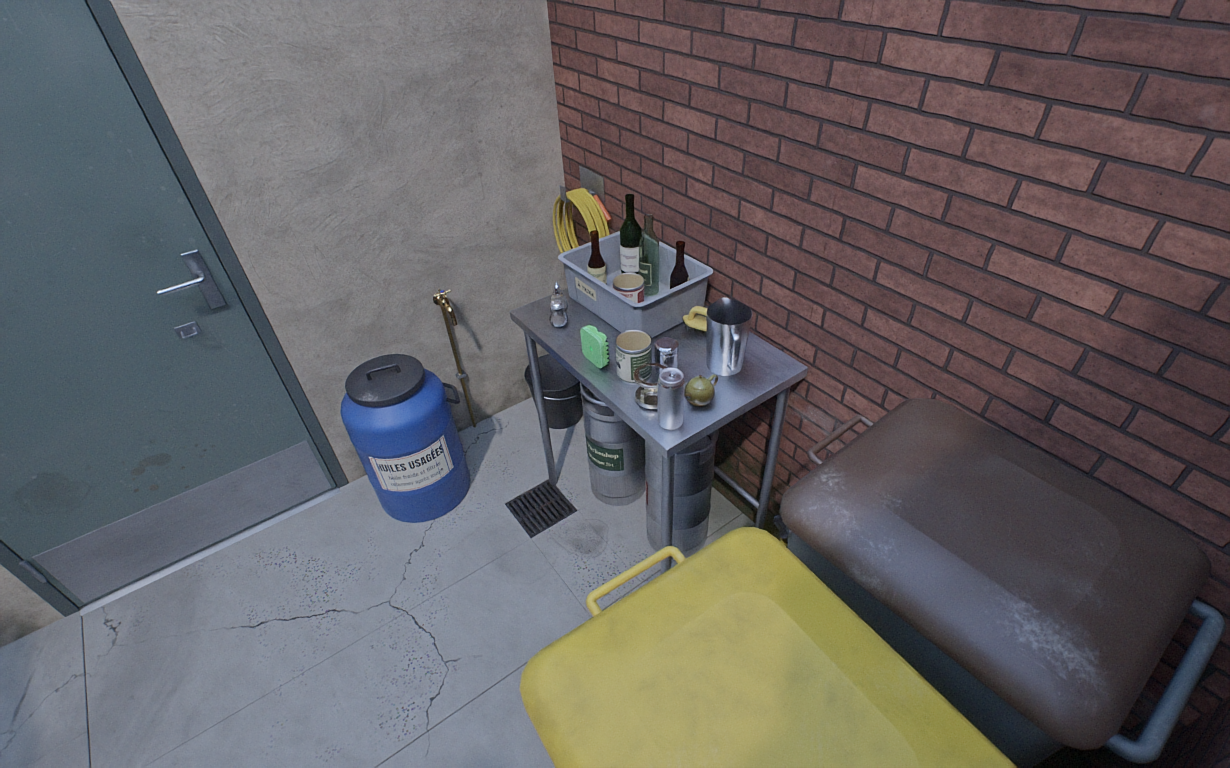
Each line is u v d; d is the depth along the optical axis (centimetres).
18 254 157.7
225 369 203.6
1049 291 115.4
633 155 202.2
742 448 221.8
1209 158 90.0
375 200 205.1
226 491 225.9
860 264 147.4
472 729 181.5
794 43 137.2
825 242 153.2
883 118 127.7
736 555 104.5
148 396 193.5
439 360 253.8
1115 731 85.3
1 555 190.8
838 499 113.1
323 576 223.2
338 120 186.4
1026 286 118.4
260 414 218.9
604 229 236.5
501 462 264.7
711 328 163.2
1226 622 114.3
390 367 213.1
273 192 185.6
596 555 227.0
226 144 172.5
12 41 138.6
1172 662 125.8
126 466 200.2
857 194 140.2
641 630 94.1
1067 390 120.3
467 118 209.8
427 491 230.7
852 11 123.7
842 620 95.1
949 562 101.6
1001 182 114.3
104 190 161.5
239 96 168.7
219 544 234.6
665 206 199.6
